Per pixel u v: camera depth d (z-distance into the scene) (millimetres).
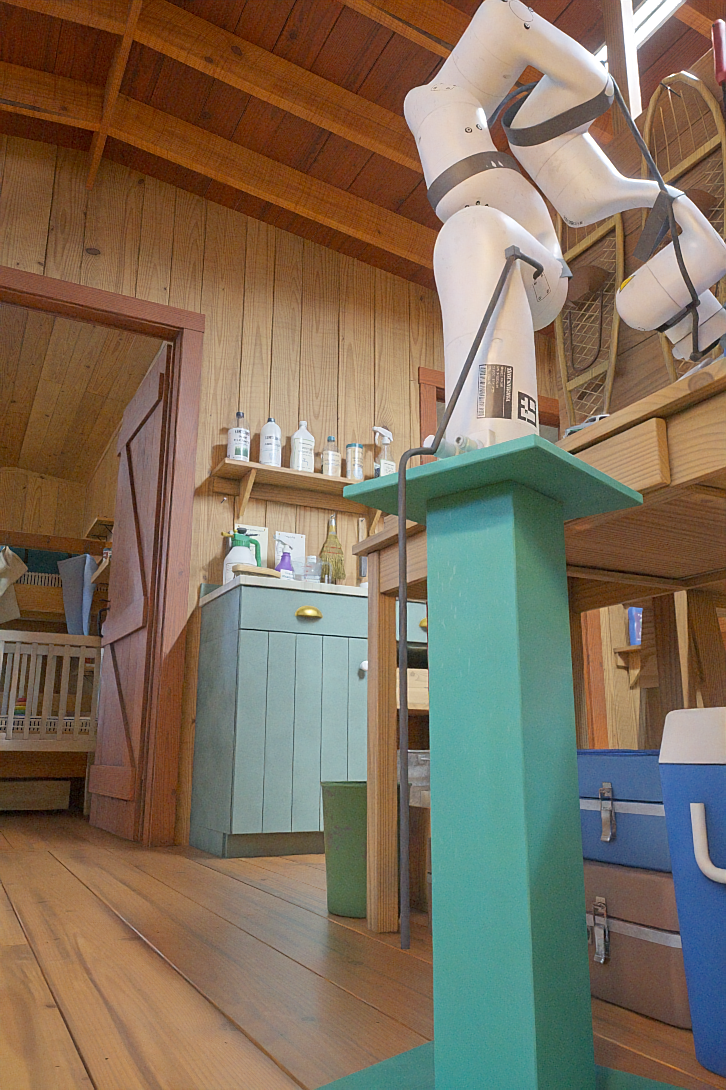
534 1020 652
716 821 865
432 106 943
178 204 3506
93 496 6324
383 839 1551
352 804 1685
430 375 3882
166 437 3344
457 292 853
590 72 979
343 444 3609
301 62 2852
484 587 760
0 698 4315
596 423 1089
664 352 1721
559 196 1052
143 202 3437
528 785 701
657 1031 979
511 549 748
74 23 2761
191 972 1228
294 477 3294
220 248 3550
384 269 3912
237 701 2645
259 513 3359
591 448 1106
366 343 3782
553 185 1052
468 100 940
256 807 2596
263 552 3325
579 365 2038
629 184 1013
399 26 2497
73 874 2232
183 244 3474
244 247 3604
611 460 1068
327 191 3391
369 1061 876
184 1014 1030
